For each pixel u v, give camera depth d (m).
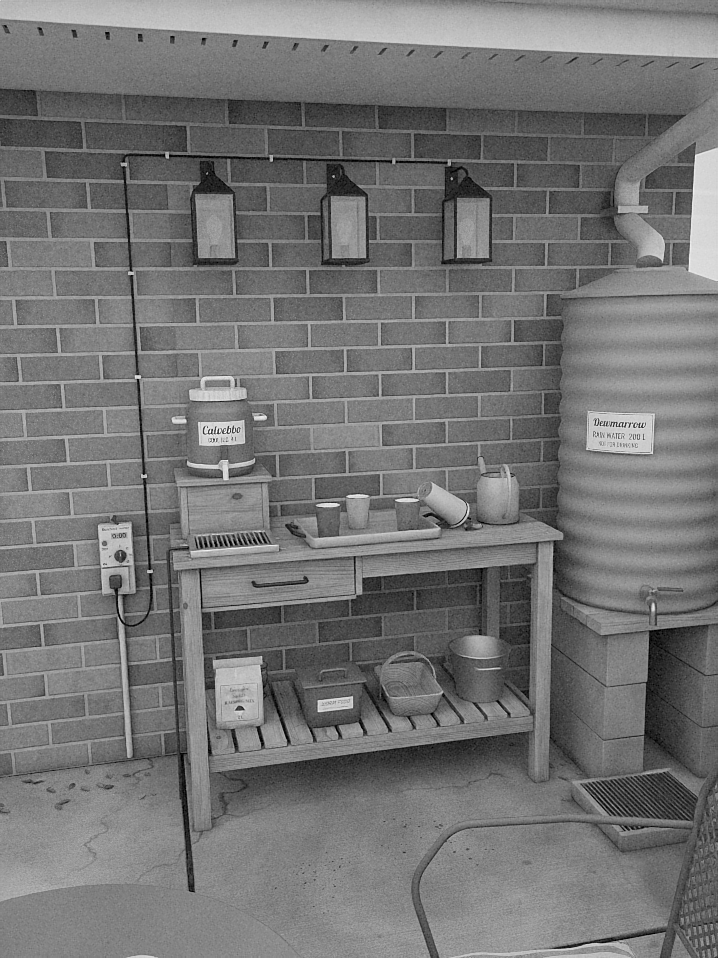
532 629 2.745
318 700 2.650
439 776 2.851
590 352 2.656
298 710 2.800
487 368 3.054
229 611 2.989
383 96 2.708
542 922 2.165
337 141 2.808
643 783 2.705
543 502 3.191
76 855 2.471
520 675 3.290
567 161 2.993
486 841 2.497
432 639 3.182
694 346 2.546
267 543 2.514
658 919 2.172
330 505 2.635
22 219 2.637
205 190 2.544
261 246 2.809
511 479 2.757
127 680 2.928
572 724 2.916
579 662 2.842
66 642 2.881
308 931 2.146
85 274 2.703
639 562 2.661
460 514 2.706
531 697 2.785
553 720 3.061
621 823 1.414
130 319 2.755
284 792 2.772
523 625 3.257
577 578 2.794
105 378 2.768
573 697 2.893
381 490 3.041
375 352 2.953
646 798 2.617
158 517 2.880
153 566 2.904
